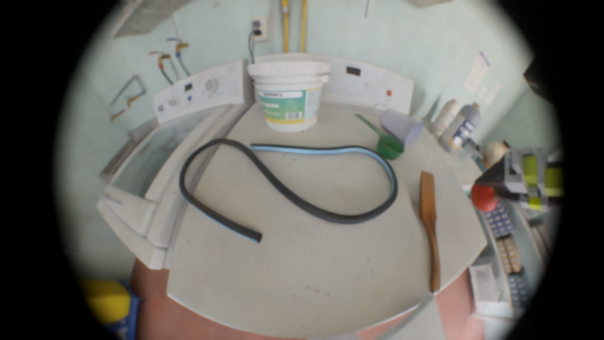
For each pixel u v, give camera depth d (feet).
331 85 1.158
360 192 0.538
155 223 0.321
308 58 0.980
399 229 0.421
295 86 0.548
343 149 0.673
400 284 0.273
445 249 0.319
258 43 1.072
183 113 1.150
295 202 0.460
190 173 0.587
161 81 0.974
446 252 0.308
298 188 0.539
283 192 0.482
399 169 0.650
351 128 0.901
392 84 1.087
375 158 0.683
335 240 0.404
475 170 0.980
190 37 0.643
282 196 0.510
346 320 0.214
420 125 0.705
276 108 0.661
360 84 1.134
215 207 0.447
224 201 0.471
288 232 0.417
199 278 0.250
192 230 0.362
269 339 1.168
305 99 0.637
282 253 0.368
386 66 1.287
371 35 0.929
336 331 0.189
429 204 0.449
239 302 0.234
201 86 1.000
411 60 1.067
